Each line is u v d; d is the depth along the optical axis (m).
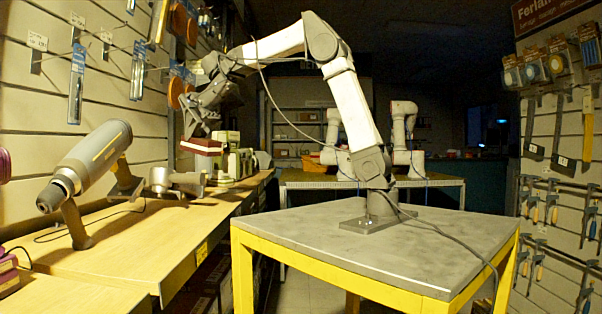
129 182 0.732
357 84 0.625
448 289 0.298
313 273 0.464
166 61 1.349
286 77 6.097
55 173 0.483
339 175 2.360
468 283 0.342
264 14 4.189
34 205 0.591
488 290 1.966
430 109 8.920
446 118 8.902
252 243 0.596
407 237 0.499
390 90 8.965
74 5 0.696
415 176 2.327
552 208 1.101
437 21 4.151
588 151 0.846
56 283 0.365
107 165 0.585
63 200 0.450
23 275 0.369
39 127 0.612
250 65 0.749
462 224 0.557
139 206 0.949
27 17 0.538
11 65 0.512
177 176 0.868
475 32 4.402
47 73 0.628
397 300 0.348
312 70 6.069
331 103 5.678
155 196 0.933
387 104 8.981
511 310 1.304
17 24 0.512
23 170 0.561
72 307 0.311
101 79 0.862
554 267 1.046
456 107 8.616
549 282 1.062
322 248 0.461
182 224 0.748
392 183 0.601
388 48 5.648
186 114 0.829
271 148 5.749
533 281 1.185
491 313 0.342
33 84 0.584
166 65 1.351
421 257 0.402
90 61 0.799
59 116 0.682
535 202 1.223
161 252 0.539
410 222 0.597
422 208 0.725
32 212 0.583
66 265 0.433
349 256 0.423
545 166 1.159
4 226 0.506
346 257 0.419
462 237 0.476
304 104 6.096
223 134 1.498
